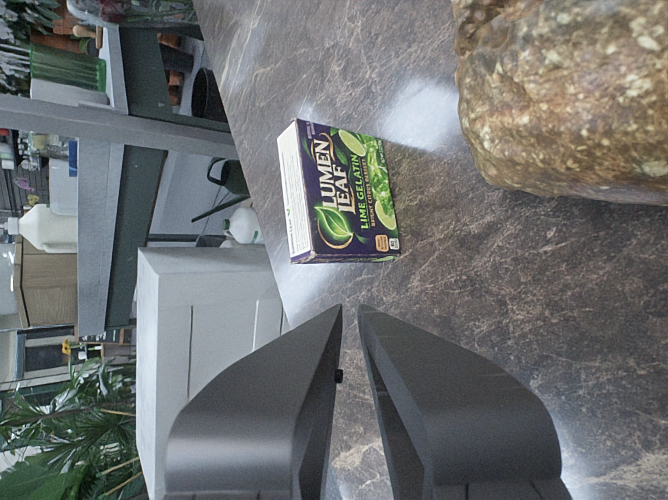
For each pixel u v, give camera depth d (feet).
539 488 0.173
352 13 0.957
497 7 0.387
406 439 0.299
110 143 3.042
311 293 1.146
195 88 4.619
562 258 0.560
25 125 2.501
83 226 3.697
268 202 1.379
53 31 11.477
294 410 0.194
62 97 2.847
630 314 0.491
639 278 0.483
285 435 0.181
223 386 0.221
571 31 0.294
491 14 0.396
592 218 0.526
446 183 0.731
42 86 2.785
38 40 11.694
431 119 0.757
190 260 3.793
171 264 3.559
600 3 0.268
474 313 0.685
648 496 0.476
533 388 0.599
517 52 0.341
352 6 0.957
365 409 0.946
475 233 0.681
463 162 0.698
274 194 1.337
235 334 3.736
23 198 20.121
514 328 0.624
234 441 0.180
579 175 0.374
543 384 0.586
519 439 0.177
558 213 0.563
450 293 0.728
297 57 1.189
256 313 3.810
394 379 0.247
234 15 1.627
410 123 0.804
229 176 5.528
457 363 0.240
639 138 0.303
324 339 0.304
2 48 12.826
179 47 12.511
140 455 4.287
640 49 0.271
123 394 11.647
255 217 5.177
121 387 10.669
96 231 3.817
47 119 2.521
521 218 0.610
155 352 3.313
